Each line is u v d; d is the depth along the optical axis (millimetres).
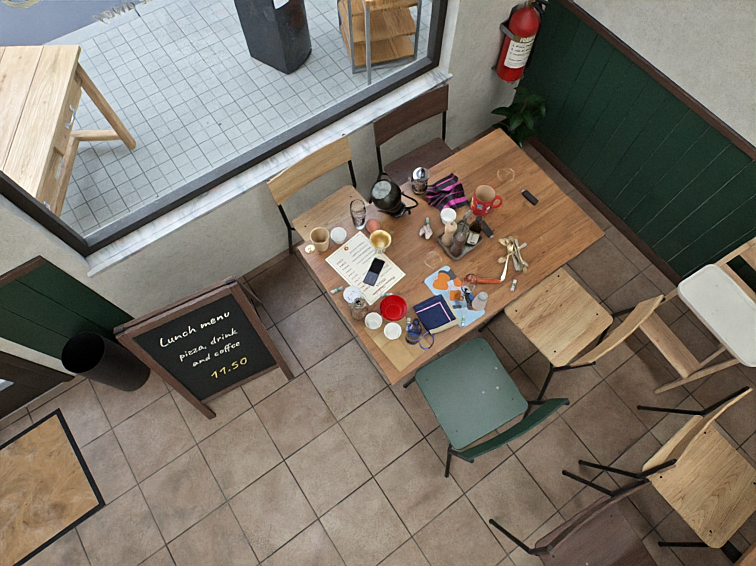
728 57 1967
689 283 2081
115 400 2607
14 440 2520
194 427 2553
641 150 2562
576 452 2512
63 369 2544
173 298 2646
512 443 2529
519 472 2473
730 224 2360
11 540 2336
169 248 2291
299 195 2601
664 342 2453
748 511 1995
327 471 2470
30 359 2314
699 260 2638
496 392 2184
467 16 2277
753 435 2551
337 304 2037
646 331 2476
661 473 2051
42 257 1857
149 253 2232
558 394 2631
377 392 2631
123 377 2436
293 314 2807
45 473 2456
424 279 2084
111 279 2214
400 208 2155
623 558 1925
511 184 2281
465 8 2223
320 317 2800
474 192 2116
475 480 2456
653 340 2458
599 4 2318
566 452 2512
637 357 2715
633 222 2896
